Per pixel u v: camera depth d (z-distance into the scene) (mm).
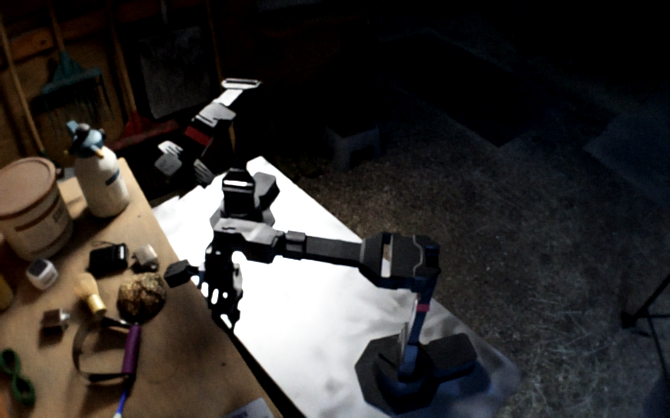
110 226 1090
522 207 2520
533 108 3444
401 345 905
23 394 718
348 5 2221
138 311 886
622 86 4021
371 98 3372
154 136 2001
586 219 2470
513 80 3814
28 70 1542
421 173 2706
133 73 1893
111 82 1845
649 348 1795
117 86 1876
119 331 867
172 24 1874
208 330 890
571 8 3922
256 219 1293
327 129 2634
